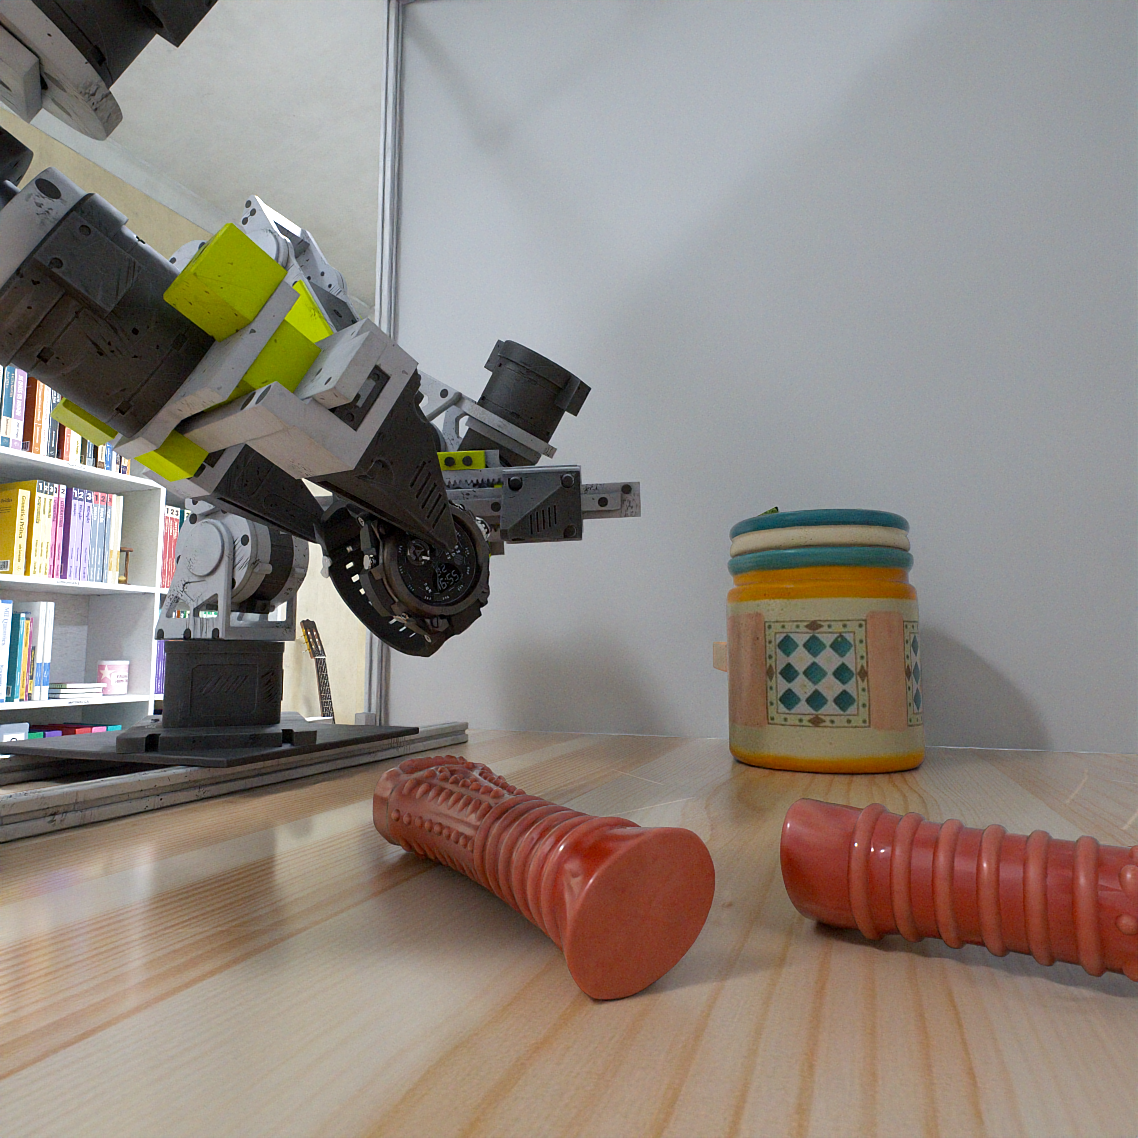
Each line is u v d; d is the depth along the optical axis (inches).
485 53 41.58
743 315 35.26
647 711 34.99
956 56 33.15
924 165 33.16
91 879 12.77
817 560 24.50
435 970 9.11
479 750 29.63
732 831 16.21
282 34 89.96
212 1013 8.03
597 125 38.81
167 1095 6.54
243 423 9.05
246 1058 7.14
